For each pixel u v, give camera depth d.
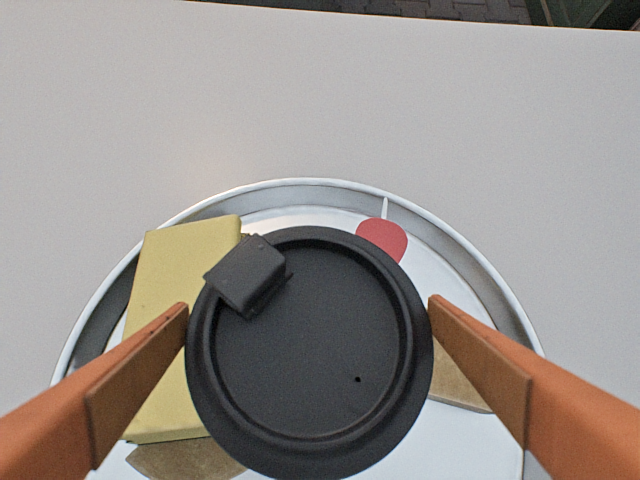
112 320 0.318
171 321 0.118
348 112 0.430
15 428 0.063
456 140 0.429
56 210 0.356
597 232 0.401
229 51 0.447
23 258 0.337
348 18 0.485
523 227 0.395
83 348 0.294
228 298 0.108
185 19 0.459
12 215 0.350
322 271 0.134
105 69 0.420
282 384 0.121
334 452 0.116
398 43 0.477
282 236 0.139
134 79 0.419
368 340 0.128
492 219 0.395
